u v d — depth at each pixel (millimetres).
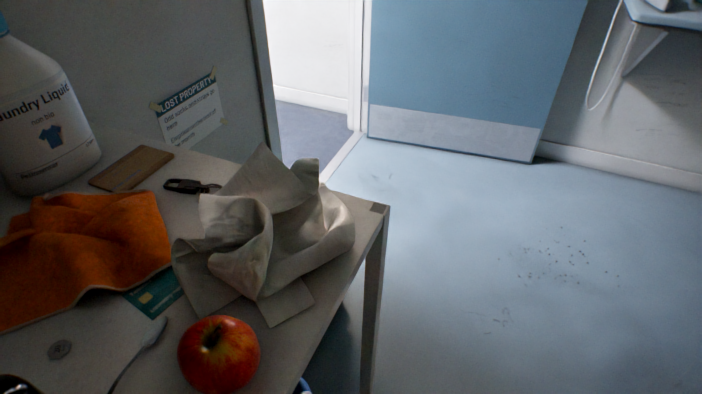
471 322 1400
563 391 1212
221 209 400
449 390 1218
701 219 1802
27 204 537
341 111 2535
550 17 1666
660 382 1229
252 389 350
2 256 461
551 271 1573
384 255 591
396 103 2124
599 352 1309
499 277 1551
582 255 1637
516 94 1911
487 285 1522
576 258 1624
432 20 1811
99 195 521
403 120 2174
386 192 1945
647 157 1964
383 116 2193
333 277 445
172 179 566
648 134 1899
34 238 444
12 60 469
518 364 1281
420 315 1422
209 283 424
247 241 414
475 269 1582
